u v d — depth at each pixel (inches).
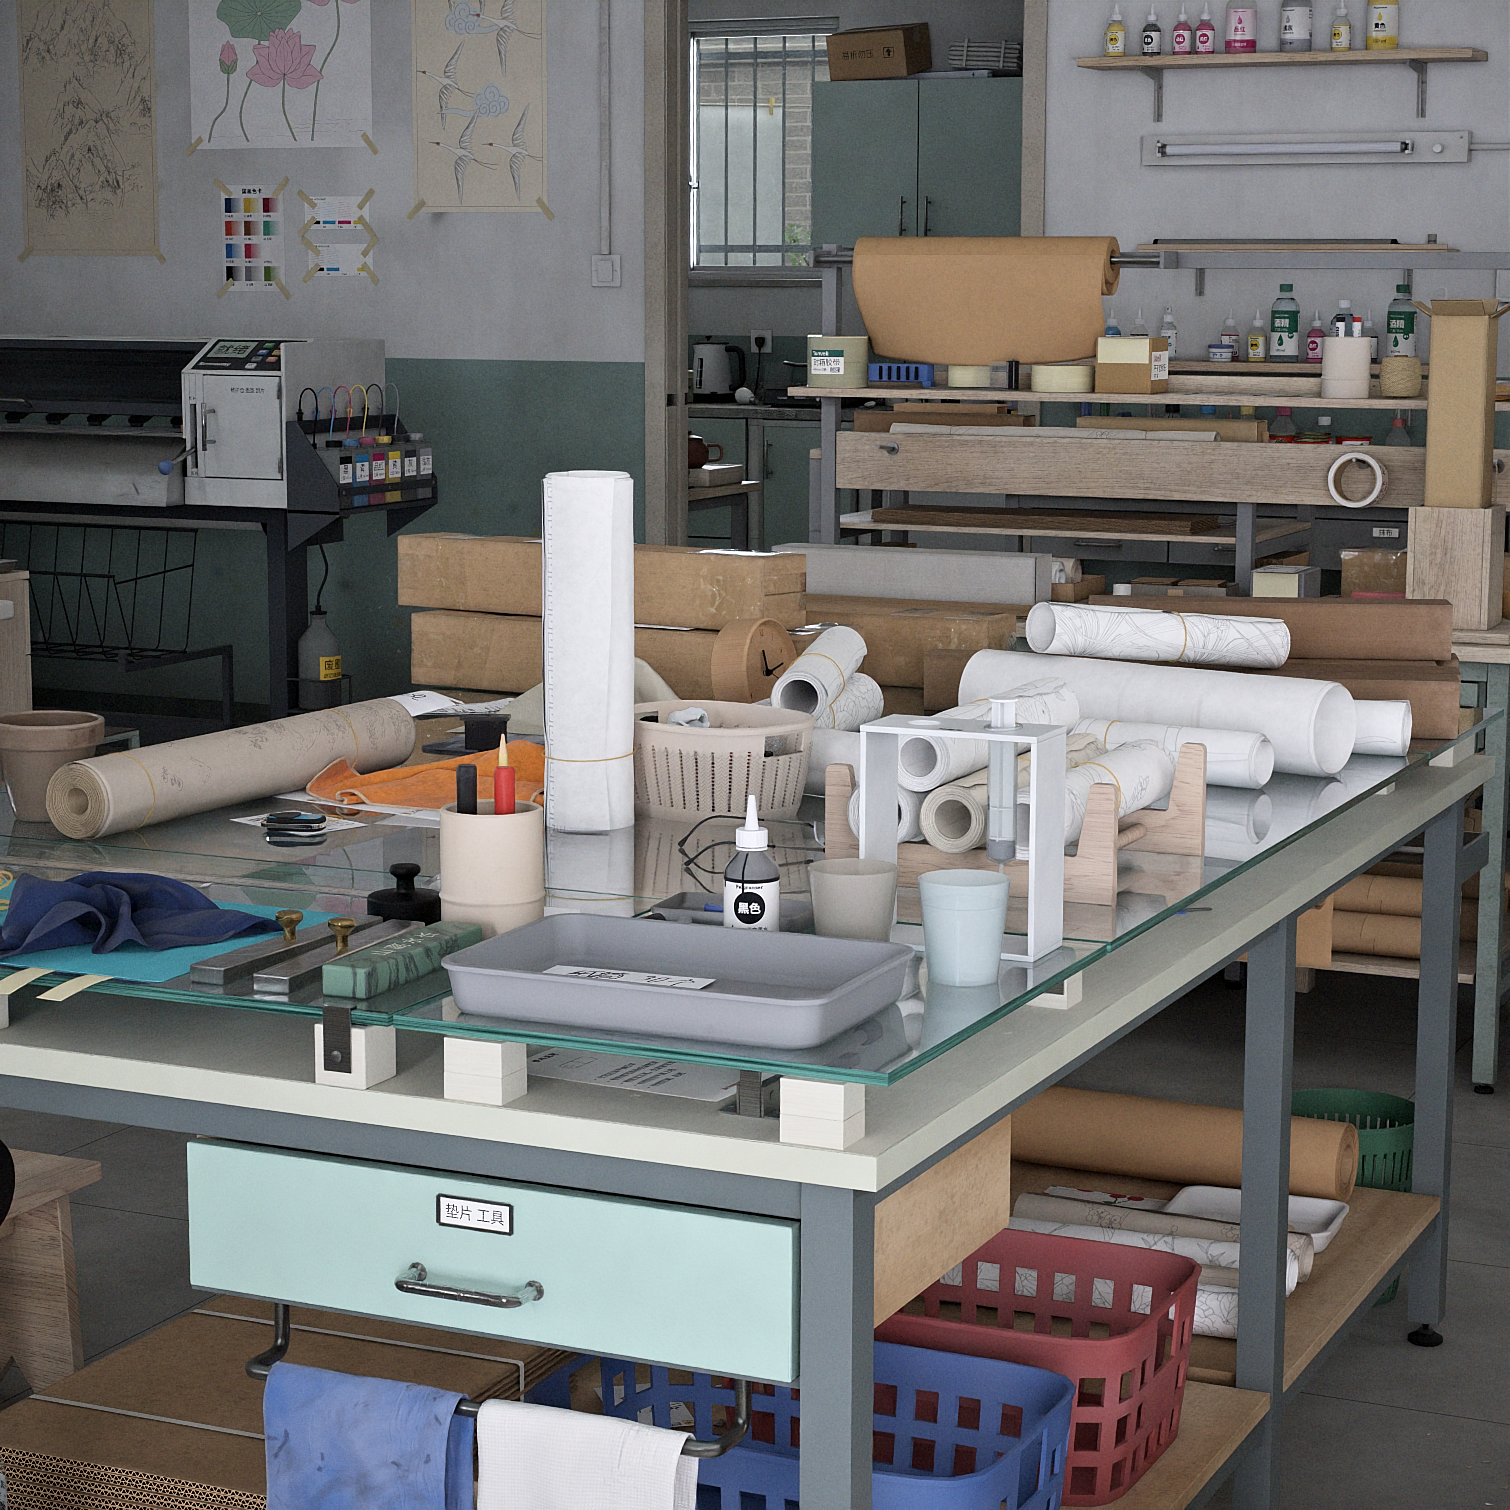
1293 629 152.54
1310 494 227.25
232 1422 118.96
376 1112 92.07
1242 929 116.65
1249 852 117.07
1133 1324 127.31
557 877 111.90
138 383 307.32
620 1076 93.70
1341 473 225.41
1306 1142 154.75
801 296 458.38
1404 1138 162.86
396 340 347.15
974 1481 103.00
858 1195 87.55
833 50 439.54
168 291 358.86
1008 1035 98.96
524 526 343.53
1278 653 147.47
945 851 107.99
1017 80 427.10
